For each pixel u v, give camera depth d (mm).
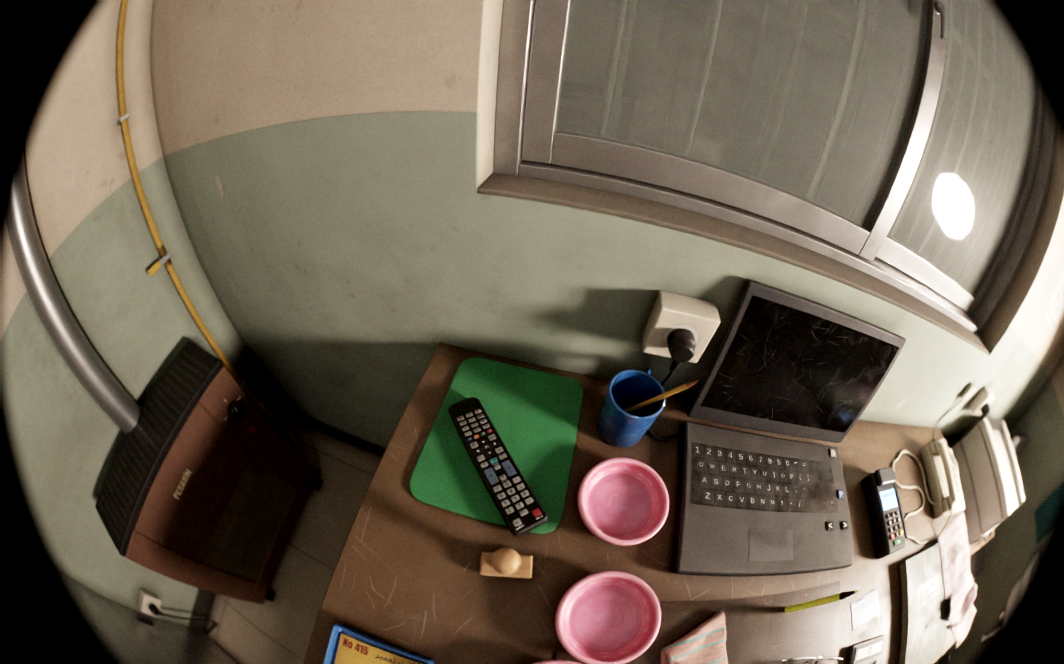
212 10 188
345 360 730
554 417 512
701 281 418
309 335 699
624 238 402
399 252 482
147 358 462
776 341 412
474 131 344
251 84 304
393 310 572
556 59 331
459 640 271
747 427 488
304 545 830
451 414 476
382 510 378
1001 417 395
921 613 158
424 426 480
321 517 925
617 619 299
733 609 301
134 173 303
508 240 436
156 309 487
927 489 378
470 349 599
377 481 406
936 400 445
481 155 380
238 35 240
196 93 299
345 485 1036
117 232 313
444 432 473
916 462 437
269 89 313
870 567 297
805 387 432
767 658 233
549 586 336
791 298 381
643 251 408
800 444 473
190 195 467
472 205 410
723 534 369
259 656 442
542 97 367
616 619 299
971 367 352
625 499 420
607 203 396
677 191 421
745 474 436
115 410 298
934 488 357
